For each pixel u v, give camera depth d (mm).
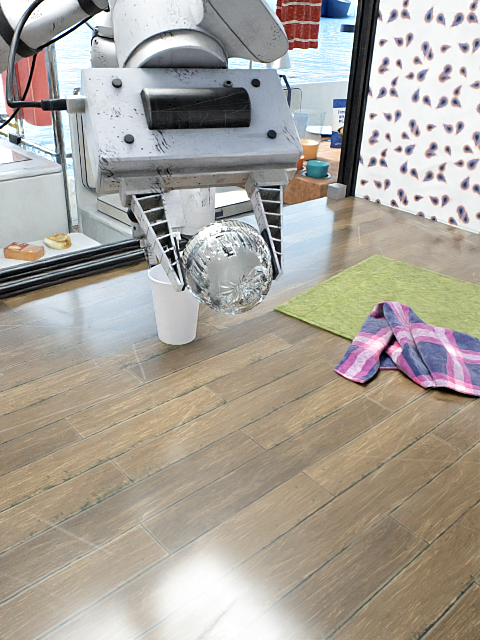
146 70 388
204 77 399
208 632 521
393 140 1586
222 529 623
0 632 513
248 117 387
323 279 1198
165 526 623
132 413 789
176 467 702
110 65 850
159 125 371
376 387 867
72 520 625
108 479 680
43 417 774
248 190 400
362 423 791
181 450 729
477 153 1426
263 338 979
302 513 647
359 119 1629
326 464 718
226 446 739
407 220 1553
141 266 1217
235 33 402
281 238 382
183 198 1279
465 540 624
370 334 945
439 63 1433
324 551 603
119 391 831
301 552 601
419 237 1442
